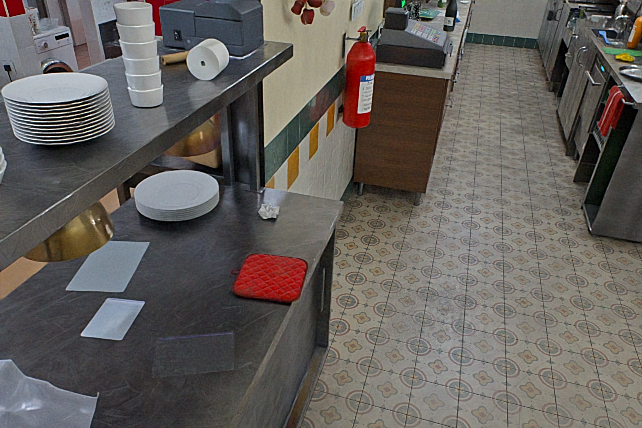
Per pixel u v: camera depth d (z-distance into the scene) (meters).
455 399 2.169
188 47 1.400
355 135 3.395
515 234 3.279
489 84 6.016
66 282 1.354
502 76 6.314
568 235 3.292
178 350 1.166
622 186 3.053
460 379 2.261
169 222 1.618
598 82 3.725
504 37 7.600
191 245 1.516
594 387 2.256
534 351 2.422
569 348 2.448
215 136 1.368
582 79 4.182
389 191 3.707
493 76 6.302
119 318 1.247
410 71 3.064
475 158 4.245
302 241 1.555
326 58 2.345
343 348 2.390
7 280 2.720
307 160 2.340
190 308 1.285
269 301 1.318
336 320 2.547
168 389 1.074
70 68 4.062
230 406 1.044
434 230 3.284
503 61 6.923
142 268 1.415
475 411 2.123
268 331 1.227
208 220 1.636
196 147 1.322
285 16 1.738
